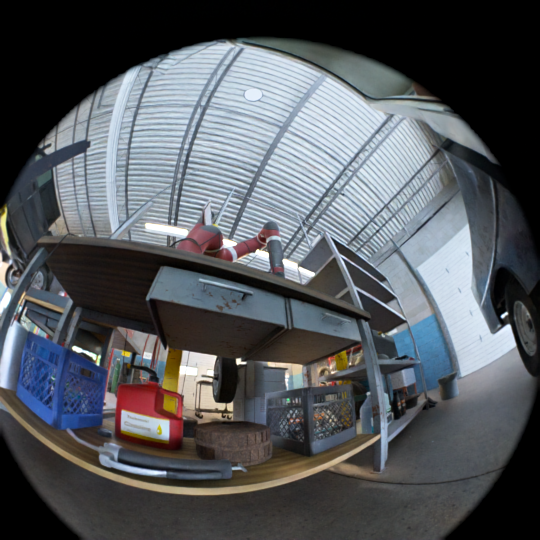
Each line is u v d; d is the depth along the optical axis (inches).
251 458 15.70
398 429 24.18
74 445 4.95
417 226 108.45
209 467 10.72
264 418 62.33
